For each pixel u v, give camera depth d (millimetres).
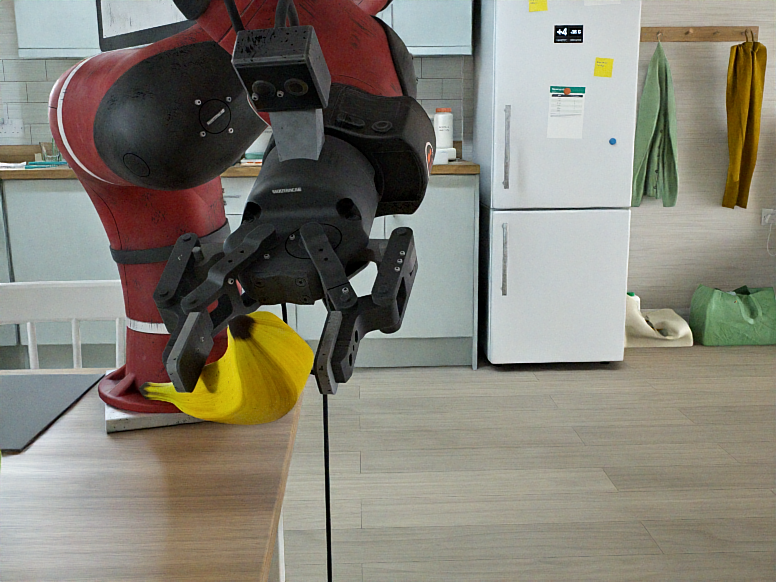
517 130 3401
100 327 3554
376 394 3334
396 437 2871
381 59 562
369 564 2041
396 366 3716
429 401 3243
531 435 2878
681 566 2018
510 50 3335
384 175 510
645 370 3624
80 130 767
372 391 3372
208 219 931
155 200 895
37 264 3488
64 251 3482
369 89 531
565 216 3482
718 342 4000
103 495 735
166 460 811
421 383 3470
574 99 3384
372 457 2700
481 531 2201
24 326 3540
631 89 3386
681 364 3709
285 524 2250
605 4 3313
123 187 866
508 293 3539
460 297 3592
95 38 3582
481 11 3692
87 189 897
